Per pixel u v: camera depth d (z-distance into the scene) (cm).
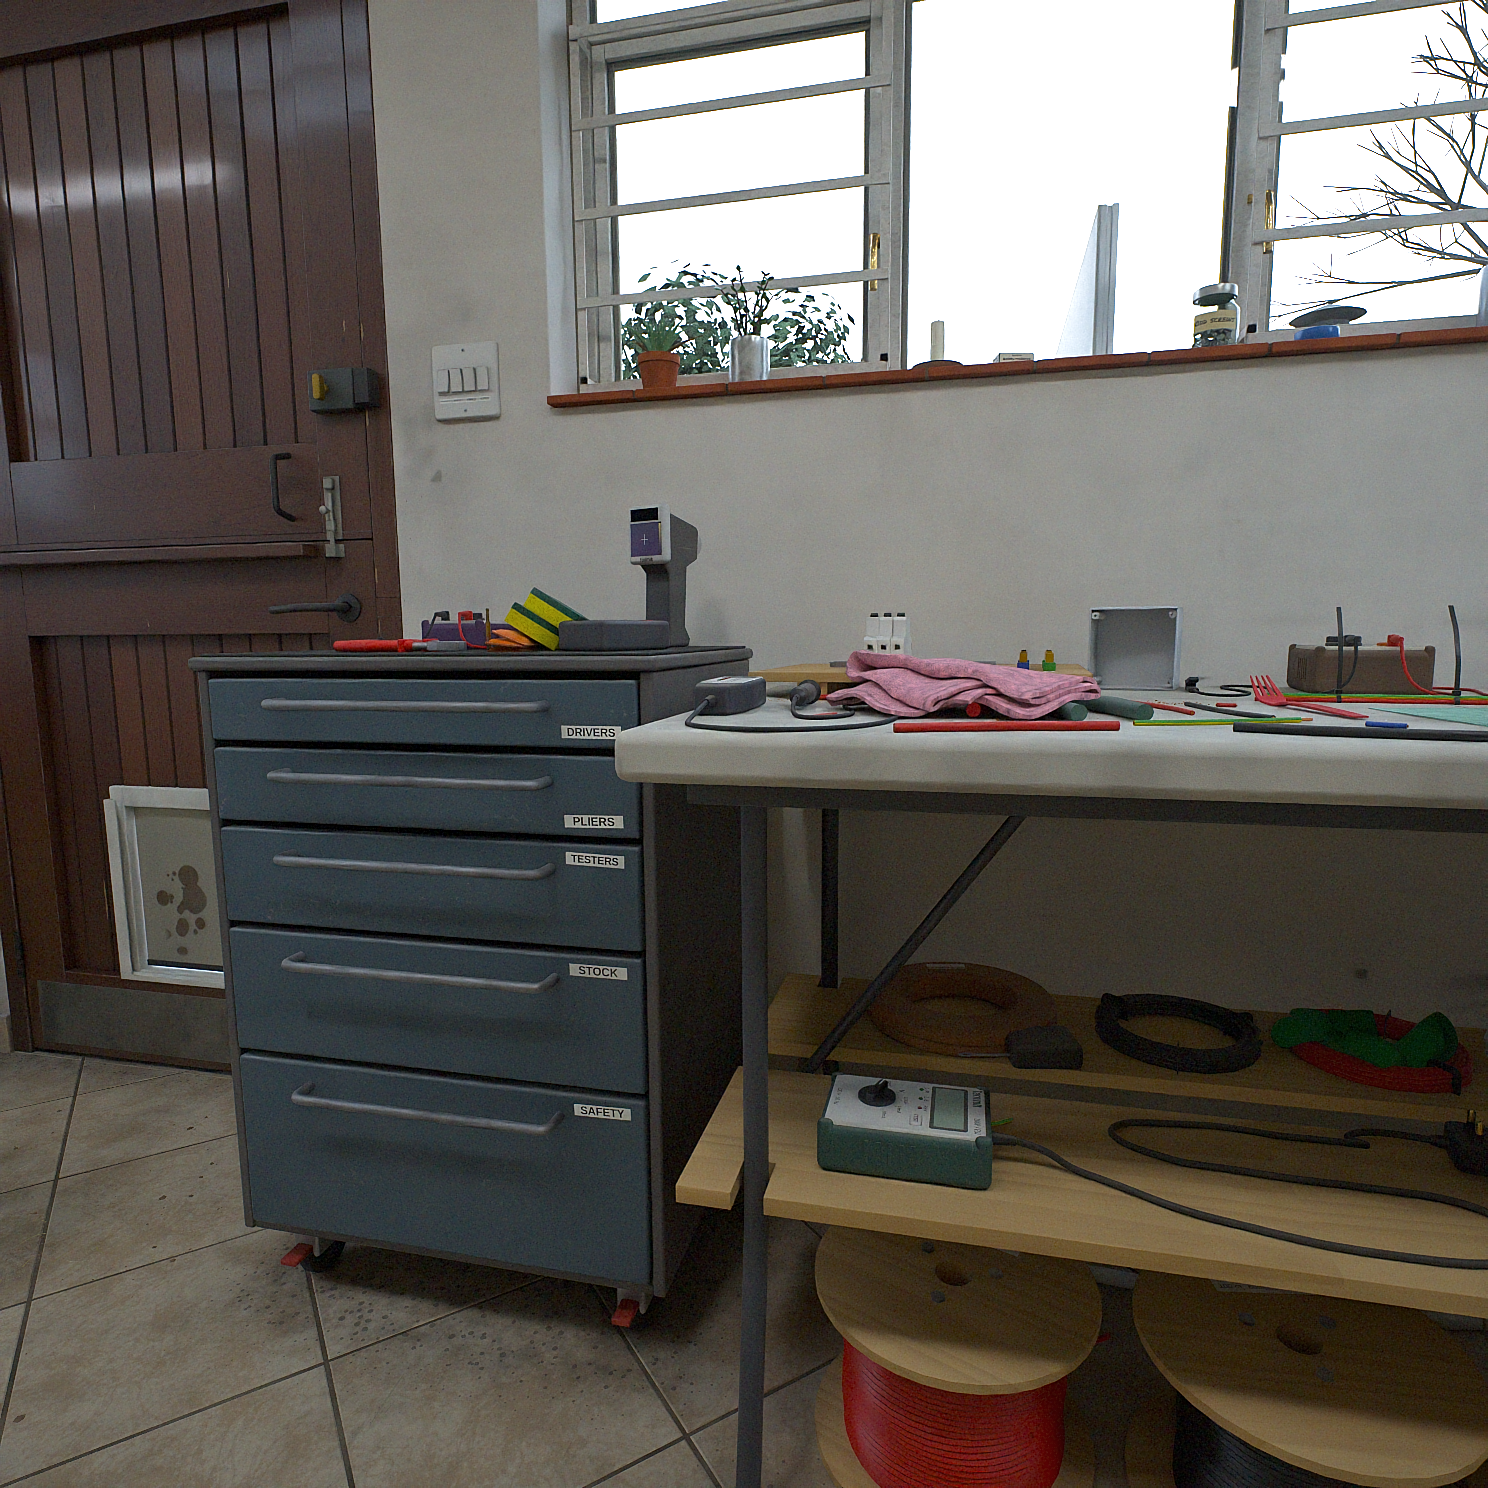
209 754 114.1
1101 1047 115.9
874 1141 87.9
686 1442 101.0
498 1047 109.2
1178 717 84.4
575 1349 114.2
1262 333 133.1
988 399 135.3
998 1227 81.1
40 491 178.0
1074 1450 98.4
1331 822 69.5
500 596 157.7
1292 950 135.2
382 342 156.7
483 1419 104.1
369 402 155.9
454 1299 123.0
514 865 105.6
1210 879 136.6
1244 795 66.2
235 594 170.6
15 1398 107.6
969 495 137.6
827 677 110.9
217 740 114.4
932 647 141.7
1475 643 124.8
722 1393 107.5
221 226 164.0
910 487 139.5
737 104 146.1
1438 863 129.2
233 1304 122.4
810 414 141.6
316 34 152.9
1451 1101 102.0
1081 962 142.6
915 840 146.2
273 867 113.5
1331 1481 81.1
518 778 104.0
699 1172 89.8
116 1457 99.8
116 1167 154.3
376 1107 109.9
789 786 74.6
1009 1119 98.3
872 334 151.4
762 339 142.3
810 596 145.2
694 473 147.0
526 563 155.7
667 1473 97.3
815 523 143.6
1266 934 135.8
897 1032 117.1
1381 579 126.4
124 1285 126.2
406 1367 111.6
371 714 107.5
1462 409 121.7
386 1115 109.5
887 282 144.7
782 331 705.3
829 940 135.6
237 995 117.3
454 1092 111.5
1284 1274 75.5
